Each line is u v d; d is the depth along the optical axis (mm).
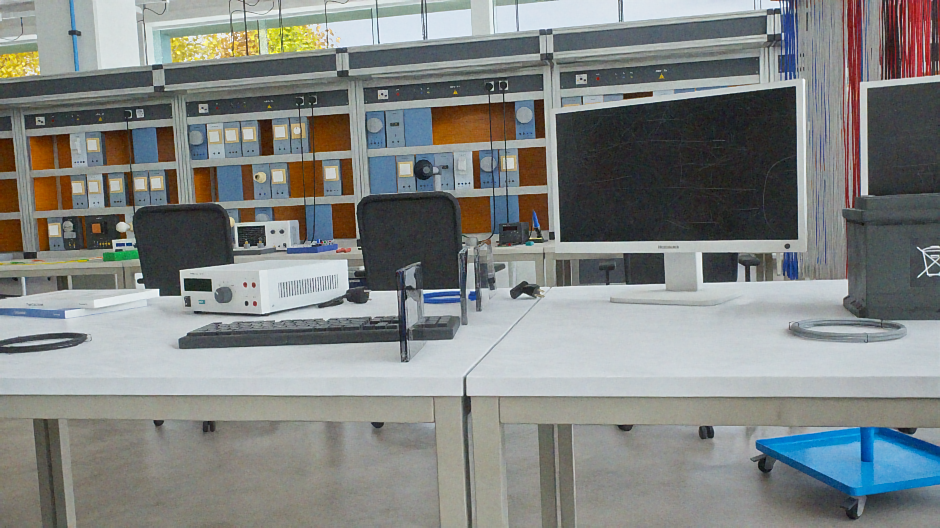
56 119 4782
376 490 2802
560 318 1451
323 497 2759
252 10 20364
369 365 1103
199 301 1745
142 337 1460
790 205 1477
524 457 3085
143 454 3359
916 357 991
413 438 3406
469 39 4058
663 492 2657
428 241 3401
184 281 1769
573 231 1739
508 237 4011
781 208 1486
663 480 2768
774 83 1470
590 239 1718
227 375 1080
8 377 1142
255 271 1653
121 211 4750
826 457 2683
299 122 4487
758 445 2789
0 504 2840
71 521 2293
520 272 7371
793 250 1478
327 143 4725
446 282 3416
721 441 3168
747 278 3379
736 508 2494
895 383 904
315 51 4226
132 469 3165
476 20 19247
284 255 3945
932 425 904
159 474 3088
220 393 1075
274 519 2582
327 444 3378
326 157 4465
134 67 4444
